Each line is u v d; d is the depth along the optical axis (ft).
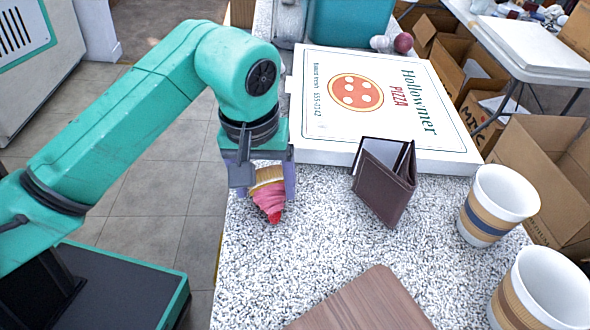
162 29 8.613
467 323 1.425
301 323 1.300
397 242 1.670
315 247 1.578
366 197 1.783
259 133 1.197
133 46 7.793
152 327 3.002
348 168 2.000
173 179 5.159
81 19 6.542
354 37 3.146
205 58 1.054
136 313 3.065
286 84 2.325
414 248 1.659
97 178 1.019
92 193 1.027
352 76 2.543
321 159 1.937
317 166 1.972
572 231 3.625
